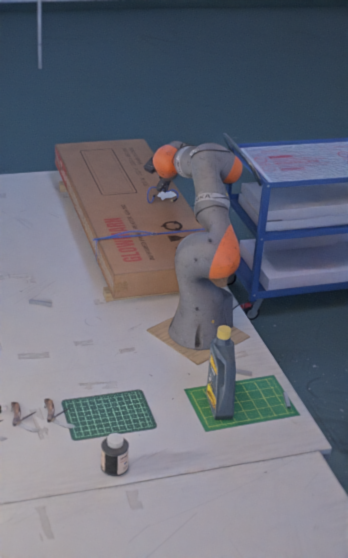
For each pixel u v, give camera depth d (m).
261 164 4.531
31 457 2.748
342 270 4.782
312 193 4.712
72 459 2.753
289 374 4.398
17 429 2.859
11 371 3.128
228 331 2.925
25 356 3.212
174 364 3.227
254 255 4.535
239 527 2.544
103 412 2.958
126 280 3.488
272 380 3.172
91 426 2.891
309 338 4.690
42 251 3.902
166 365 3.218
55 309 3.499
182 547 2.464
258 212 4.581
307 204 4.587
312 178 4.415
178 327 3.317
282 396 3.094
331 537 2.528
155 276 3.520
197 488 2.675
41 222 4.144
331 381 4.367
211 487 2.682
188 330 3.288
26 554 2.405
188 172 3.518
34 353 3.232
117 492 2.639
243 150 4.691
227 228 3.200
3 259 3.819
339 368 4.467
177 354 3.283
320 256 5.056
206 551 2.457
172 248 3.673
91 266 3.813
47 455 2.761
